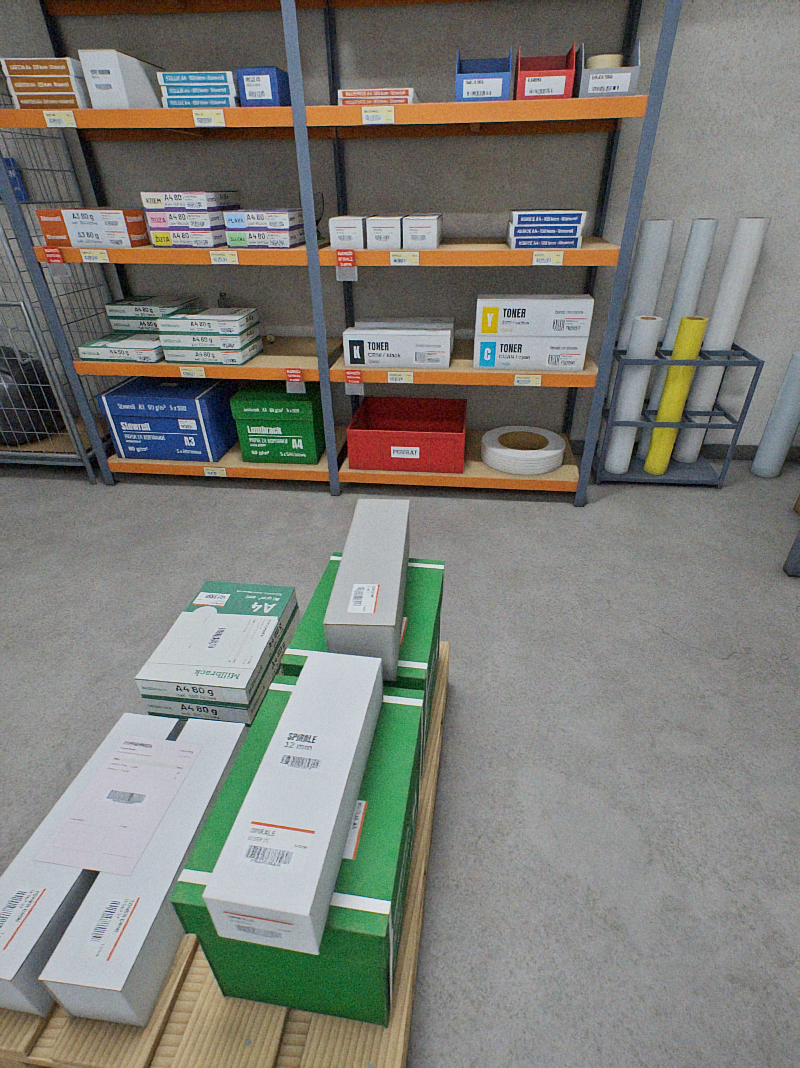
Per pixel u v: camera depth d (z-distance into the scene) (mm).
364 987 662
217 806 685
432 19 1828
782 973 884
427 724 1063
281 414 2136
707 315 2201
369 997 676
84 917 726
